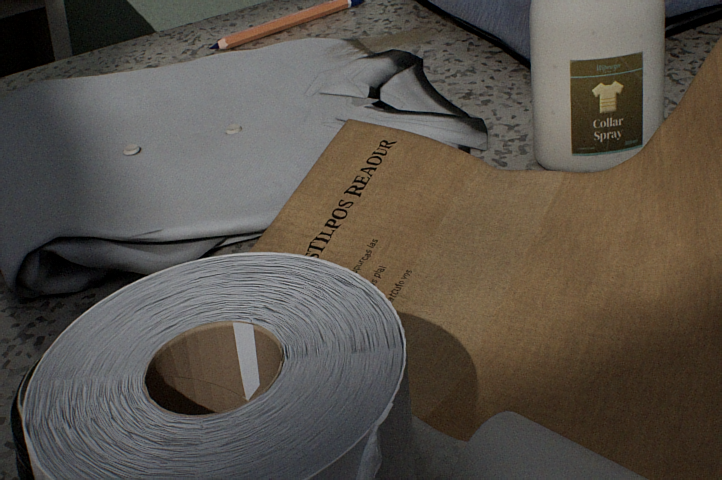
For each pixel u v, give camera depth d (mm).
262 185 607
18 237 562
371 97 700
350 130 629
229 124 683
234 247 585
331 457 278
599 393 452
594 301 503
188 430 292
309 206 579
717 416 423
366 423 287
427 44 775
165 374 326
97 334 332
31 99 705
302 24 832
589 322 491
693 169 512
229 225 574
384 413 289
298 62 741
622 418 438
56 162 658
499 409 451
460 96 702
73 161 658
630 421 437
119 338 329
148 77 739
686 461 411
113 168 644
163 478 278
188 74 743
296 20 826
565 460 347
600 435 431
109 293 562
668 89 679
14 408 427
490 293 517
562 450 351
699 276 486
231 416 295
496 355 480
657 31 579
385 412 289
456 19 795
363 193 584
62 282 562
